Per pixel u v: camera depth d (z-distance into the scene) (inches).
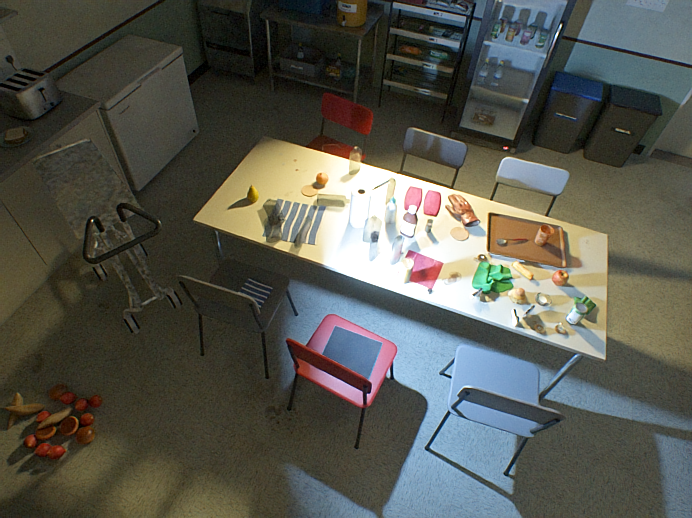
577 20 147.59
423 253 96.44
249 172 110.71
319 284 125.99
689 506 92.88
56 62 127.80
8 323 114.07
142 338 113.14
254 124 172.30
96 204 92.61
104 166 100.18
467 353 94.49
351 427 101.27
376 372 91.00
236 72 186.51
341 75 180.80
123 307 118.63
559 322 86.72
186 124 156.46
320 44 188.47
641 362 114.31
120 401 102.72
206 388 105.63
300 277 127.25
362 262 94.21
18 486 90.40
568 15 126.53
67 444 96.16
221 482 92.89
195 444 97.49
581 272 94.86
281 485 93.04
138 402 102.77
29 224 109.69
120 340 112.51
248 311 90.18
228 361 110.21
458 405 87.27
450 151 120.16
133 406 102.13
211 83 189.73
